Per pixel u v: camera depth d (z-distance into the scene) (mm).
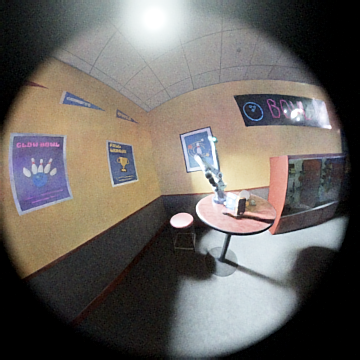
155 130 1647
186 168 1547
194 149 1399
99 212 661
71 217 374
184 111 1269
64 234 269
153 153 1808
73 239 327
